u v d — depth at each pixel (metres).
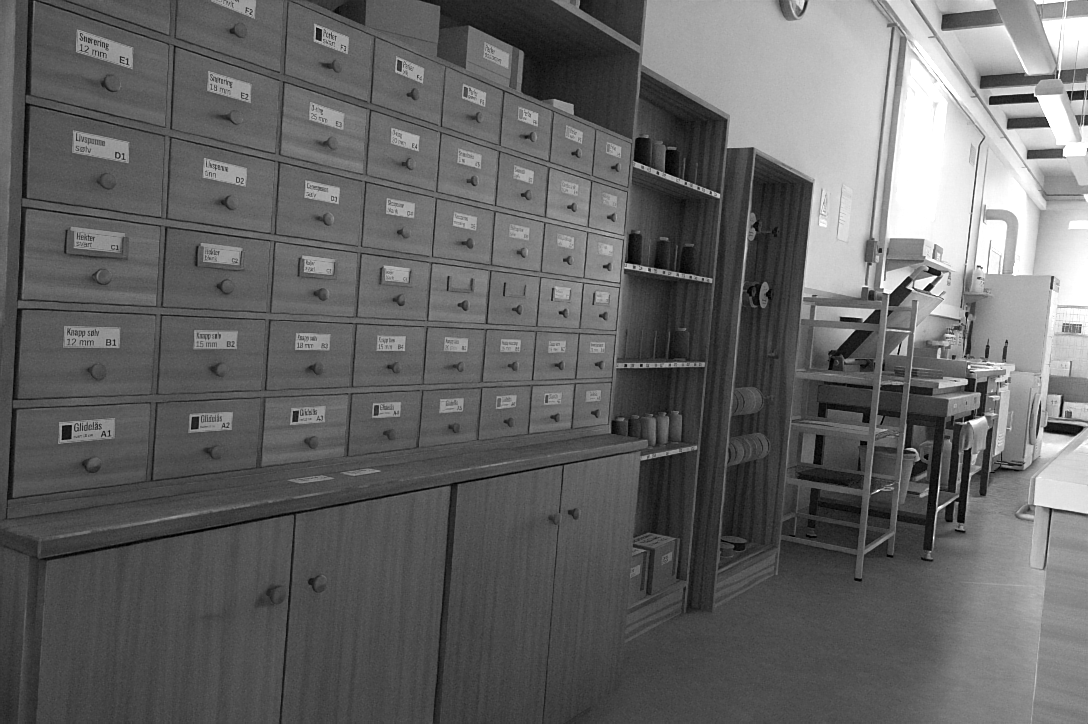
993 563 4.692
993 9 6.623
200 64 1.376
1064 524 1.189
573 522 2.217
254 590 1.426
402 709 1.750
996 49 7.513
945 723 2.686
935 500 4.601
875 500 4.902
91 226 1.261
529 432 2.202
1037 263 12.891
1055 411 12.282
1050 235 12.809
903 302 4.775
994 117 9.080
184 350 1.397
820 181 4.883
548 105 2.139
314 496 1.494
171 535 1.304
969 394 5.095
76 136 1.233
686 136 3.455
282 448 1.574
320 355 1.625
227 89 1.417
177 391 1.394
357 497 1.577
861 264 5.699
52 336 1.231
